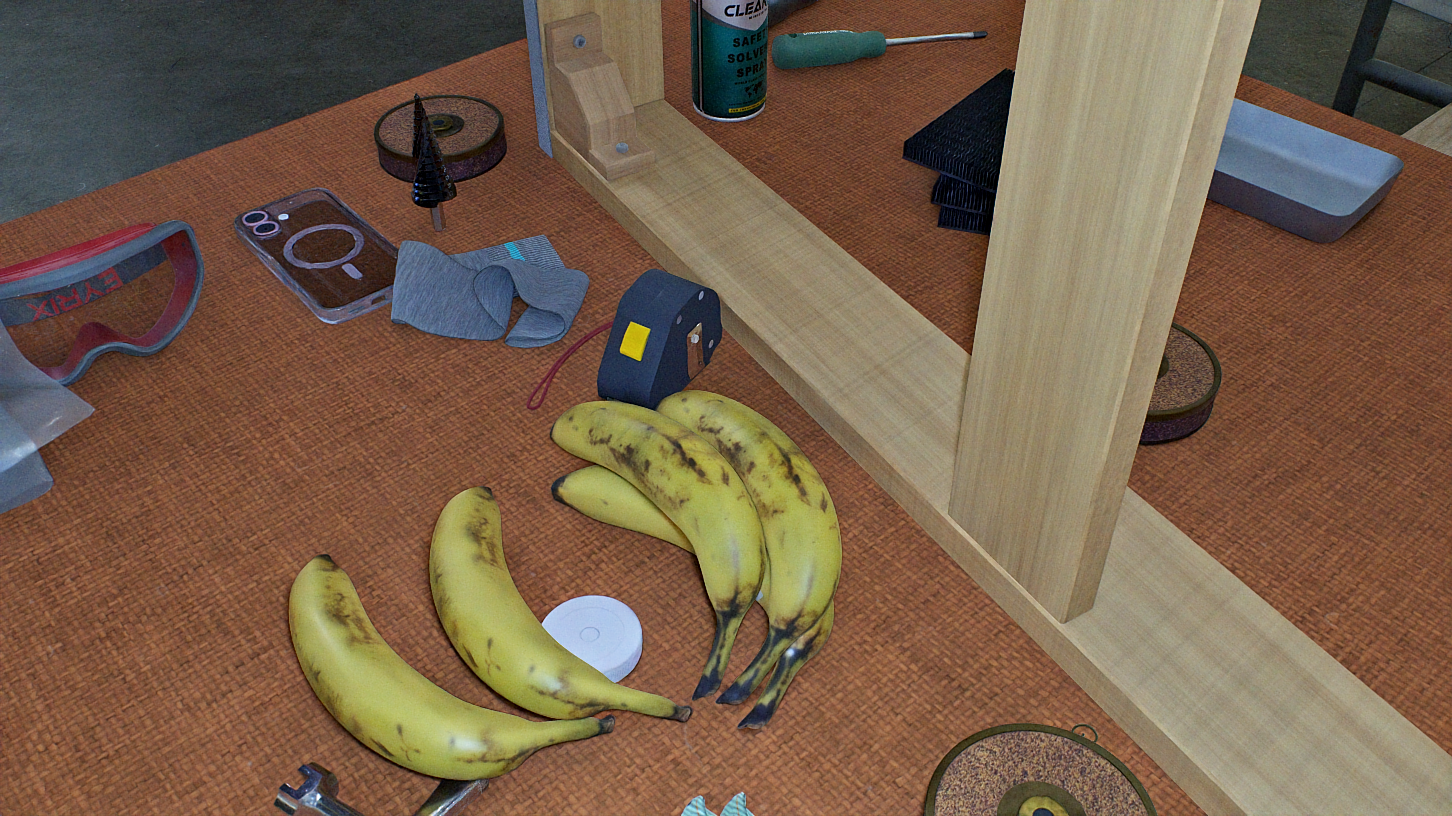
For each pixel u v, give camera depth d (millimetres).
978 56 1152
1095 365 546
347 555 706
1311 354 833
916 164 1013
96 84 3014
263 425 786
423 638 662
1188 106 454
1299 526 719
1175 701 601
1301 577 691
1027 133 532
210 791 596
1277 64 3065
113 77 3040
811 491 636
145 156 2766
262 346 844
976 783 571
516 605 616
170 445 773
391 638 663
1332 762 576
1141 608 643
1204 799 581
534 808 589
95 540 715
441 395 806
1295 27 3214
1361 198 971
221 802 592
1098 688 623
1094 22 479
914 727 621
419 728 567
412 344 845
